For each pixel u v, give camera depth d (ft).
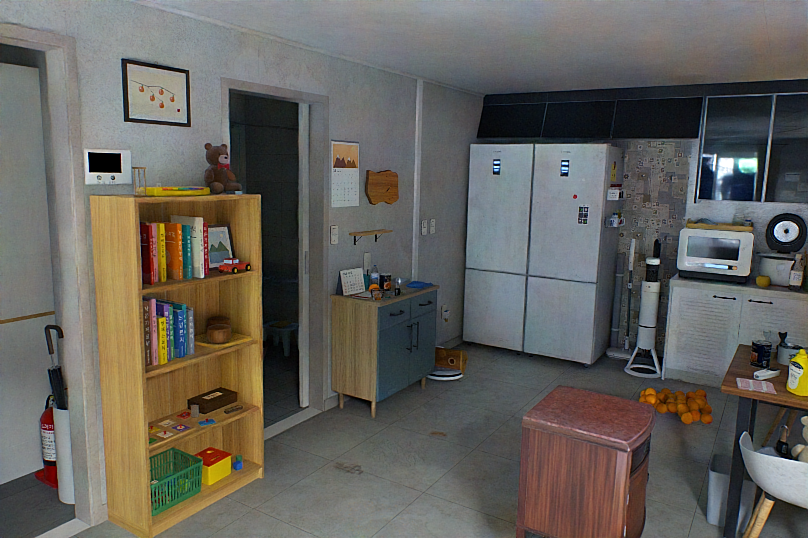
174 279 9.073
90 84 8.383
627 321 17.693
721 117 15.457
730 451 12.060
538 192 17.092
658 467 11.327
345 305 13.173
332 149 12.914
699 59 12.391
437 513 9.633
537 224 17.218
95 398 8.877
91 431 8.877
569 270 16.882
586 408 7.379
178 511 9.107
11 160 9.815
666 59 12.474
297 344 18.035
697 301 15.565
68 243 8.484
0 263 9.832
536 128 17.755
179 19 9.465
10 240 9.925
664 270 17.664
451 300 18.427
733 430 13.066
